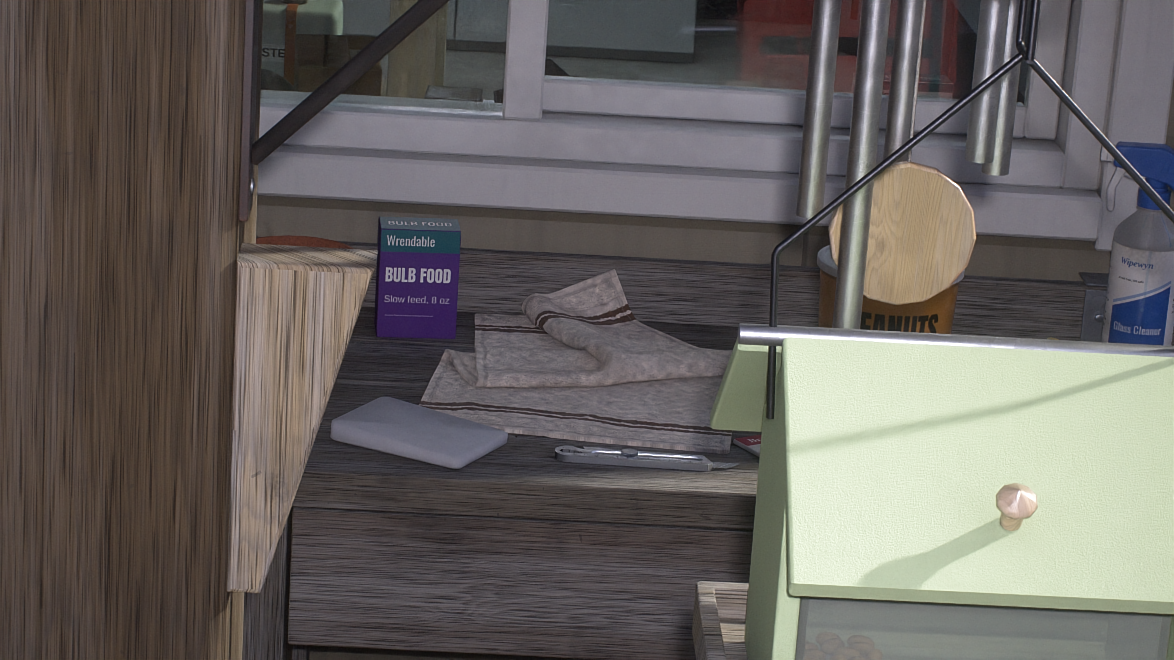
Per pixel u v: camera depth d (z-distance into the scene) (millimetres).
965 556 1299
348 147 3314
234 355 1520
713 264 3289
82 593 1551
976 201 3313
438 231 3162
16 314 1507
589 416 2957
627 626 2840
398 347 3159
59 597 1552
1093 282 3306
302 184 3289
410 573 2819
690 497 2792
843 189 3305
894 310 3065
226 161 1488
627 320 3288
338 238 3334
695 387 3078
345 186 3291
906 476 1324
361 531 2806
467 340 3198
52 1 1461
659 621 2839
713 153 3325
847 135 3348
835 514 1309
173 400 1522
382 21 8788
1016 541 1306
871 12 1530
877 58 1537
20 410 1522
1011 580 1293
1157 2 3269
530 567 2820
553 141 3316
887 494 1317
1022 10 1344
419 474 2787
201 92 1476
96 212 1492
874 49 1535
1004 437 1341
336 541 2808
